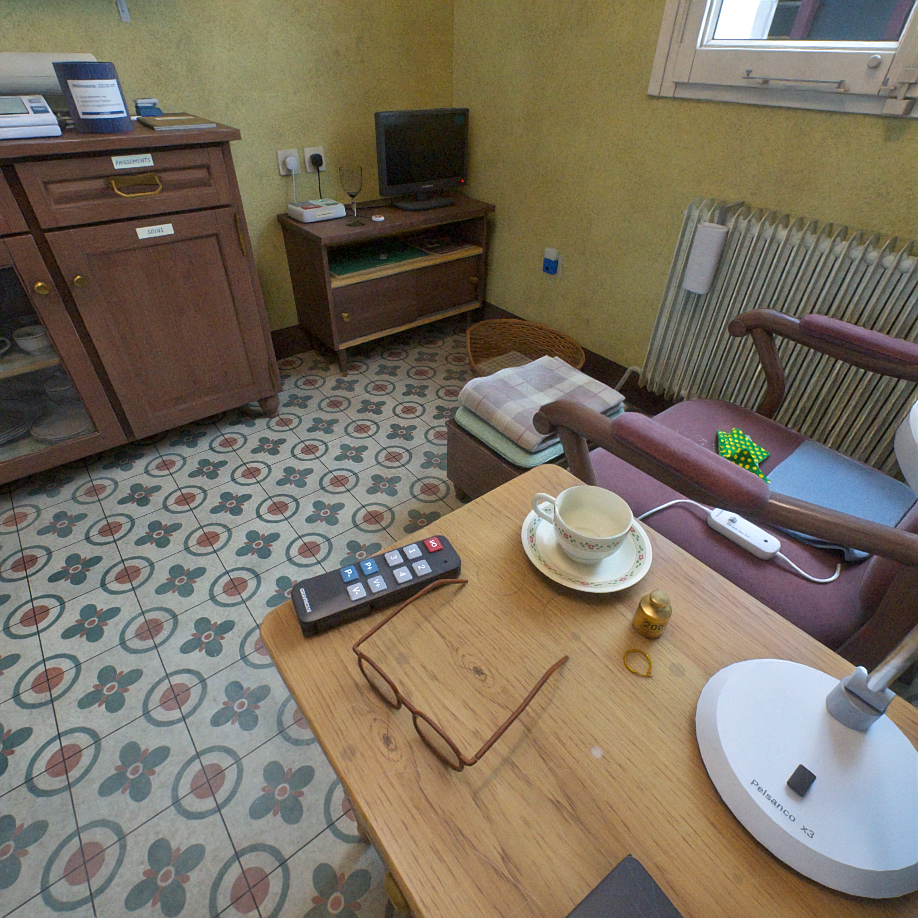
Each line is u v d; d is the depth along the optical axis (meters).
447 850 0.364
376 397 1.991
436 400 1.981
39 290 1.221
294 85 1.740
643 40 1.467
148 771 0.965
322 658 0.475
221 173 1.357
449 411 1.924
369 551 1.390
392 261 1.992
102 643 1.167
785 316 1.090
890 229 1.207
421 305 2.156
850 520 0.589
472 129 2.086
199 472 1.631
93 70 1.151
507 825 0.376
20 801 0.924
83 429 1.536
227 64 1.601
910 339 1.163
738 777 0.381
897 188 1.171
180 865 0.856
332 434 1.799
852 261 1.217
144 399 1.528
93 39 1.397
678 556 0.578
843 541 0.592
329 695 0.449
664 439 0.705
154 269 1.374
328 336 1.979
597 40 1.567
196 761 0.980
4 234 1.173
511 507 0.634
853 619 0.752
